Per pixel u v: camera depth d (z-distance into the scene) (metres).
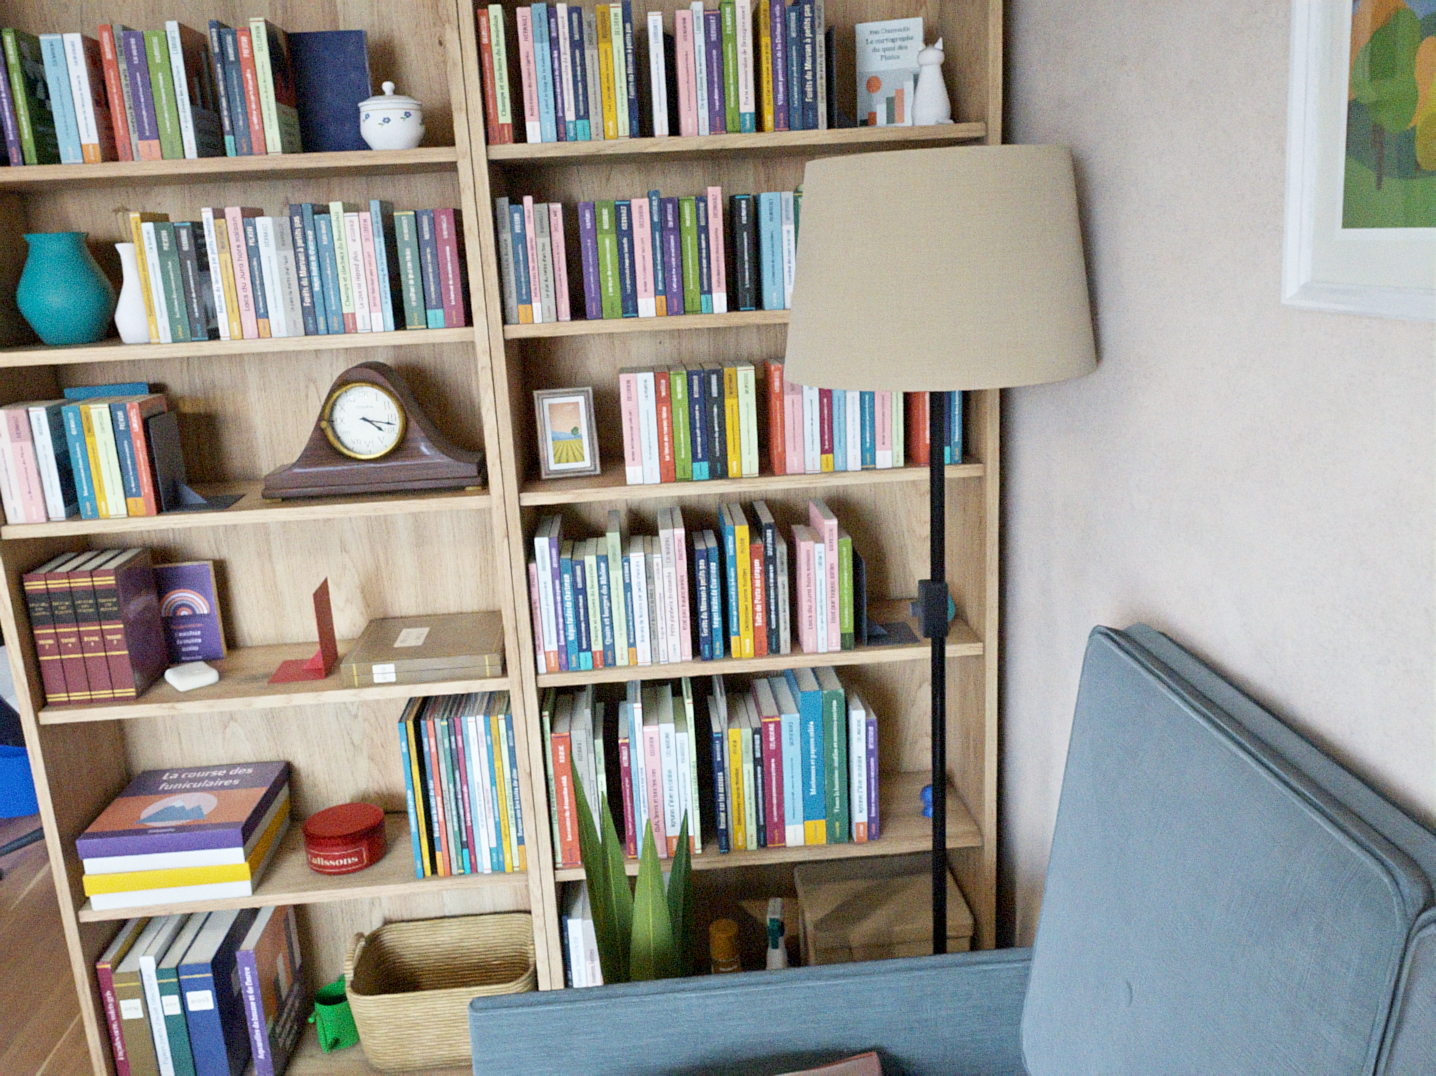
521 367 2.106
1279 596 1.203
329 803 2.298
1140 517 1.526
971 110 1.895
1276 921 0.982
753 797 2.081
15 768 3.416
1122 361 1.550
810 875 2.349
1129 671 1.318
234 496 1.987
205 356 2.081
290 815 2.298
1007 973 1.562
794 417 1.932
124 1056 2.108
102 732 2.153
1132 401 1.527
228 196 2.021
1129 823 1.241
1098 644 1.405
